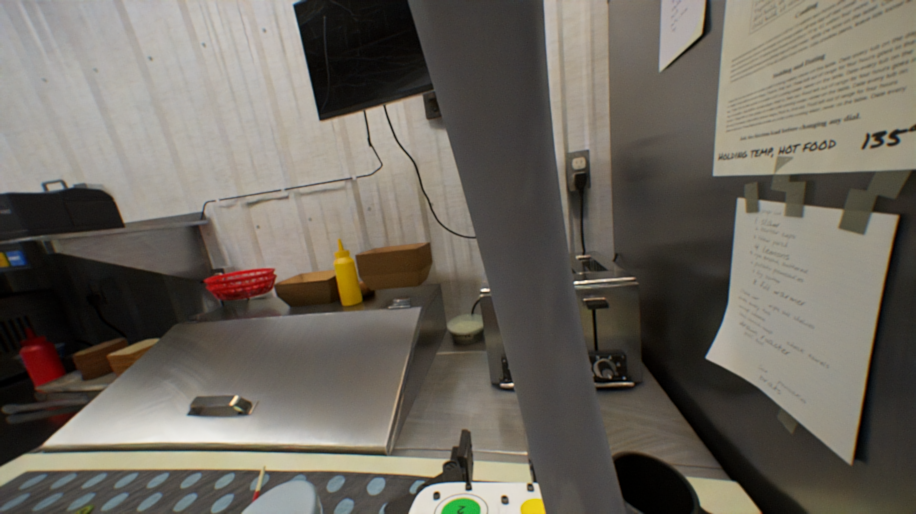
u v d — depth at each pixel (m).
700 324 0.507
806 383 0.330
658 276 0.638
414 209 1.033
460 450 0.226
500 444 0.549
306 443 0.590
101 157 1.250
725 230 0.424
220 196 1.185
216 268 1.190
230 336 0.886
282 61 1.022
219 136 1.114
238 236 1.213
